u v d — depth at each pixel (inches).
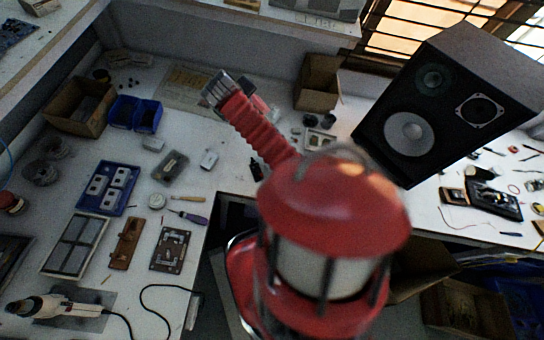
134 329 33.91
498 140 63.73
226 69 63.22
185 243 40.05
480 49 35.83
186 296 36.70
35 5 29.04
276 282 10.46
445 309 63.51
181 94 56.58
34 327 32.74
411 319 69.07
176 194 44.53
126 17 55.09
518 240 49.53
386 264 8.72
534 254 51.86
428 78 38.22
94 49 57.05
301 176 9.55
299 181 9.58
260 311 11.47
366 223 7.91
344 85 62.47
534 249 48.41
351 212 8.17
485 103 33.79
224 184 46.85
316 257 8.93
